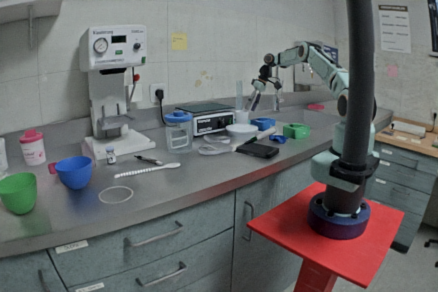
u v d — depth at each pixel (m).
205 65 1.266
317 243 0.486
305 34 1.730
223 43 1.301
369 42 0.330
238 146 0.841
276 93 1.512
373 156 0.454
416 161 1.112
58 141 0.894
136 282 0.542
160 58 1.112
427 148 1.060
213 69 1.301
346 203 0.492
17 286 0.346
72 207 0.481
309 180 0.926
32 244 0.358
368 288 1.058
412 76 1.483
